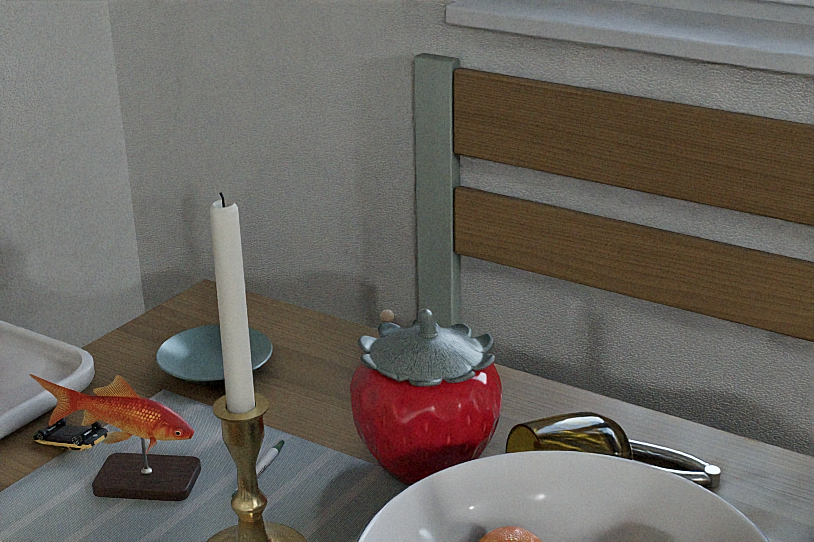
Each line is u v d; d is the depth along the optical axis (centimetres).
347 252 203.0
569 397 126.4
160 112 214.4
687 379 177.2
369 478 114.6
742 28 159.6
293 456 118.0
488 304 191.4
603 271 175.0
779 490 112.0
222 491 113.5
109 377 131.9
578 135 169.4
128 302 231.4
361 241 200.6
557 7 170.9
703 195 162.8
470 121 177.9
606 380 184.7
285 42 194.4
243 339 95.9
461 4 173.5
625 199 172.2
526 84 171.0
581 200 176.0
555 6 171.4
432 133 182.0
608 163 168.5
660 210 170.0
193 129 211.7
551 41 169.7
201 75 206.3
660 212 170.1
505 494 100.3
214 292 148.8
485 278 189.9
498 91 173.7
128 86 216.3
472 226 184.3
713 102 160.4
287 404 126.4
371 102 189.6
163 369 129.3
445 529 98.1
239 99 203.7
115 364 134.3
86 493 113.6
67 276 217.7
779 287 161.7
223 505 111.6
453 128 180.5
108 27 213.1
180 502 112.2
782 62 150.8
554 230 176.9
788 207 157.2
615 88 167.1
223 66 203.0
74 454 119.1
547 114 170.8
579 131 169.1
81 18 207.9
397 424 106.8
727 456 116.8
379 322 204.7
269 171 205.8
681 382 177.9
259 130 203.8
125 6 209.9
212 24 201.1
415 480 111.1
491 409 108.9
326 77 192.5
